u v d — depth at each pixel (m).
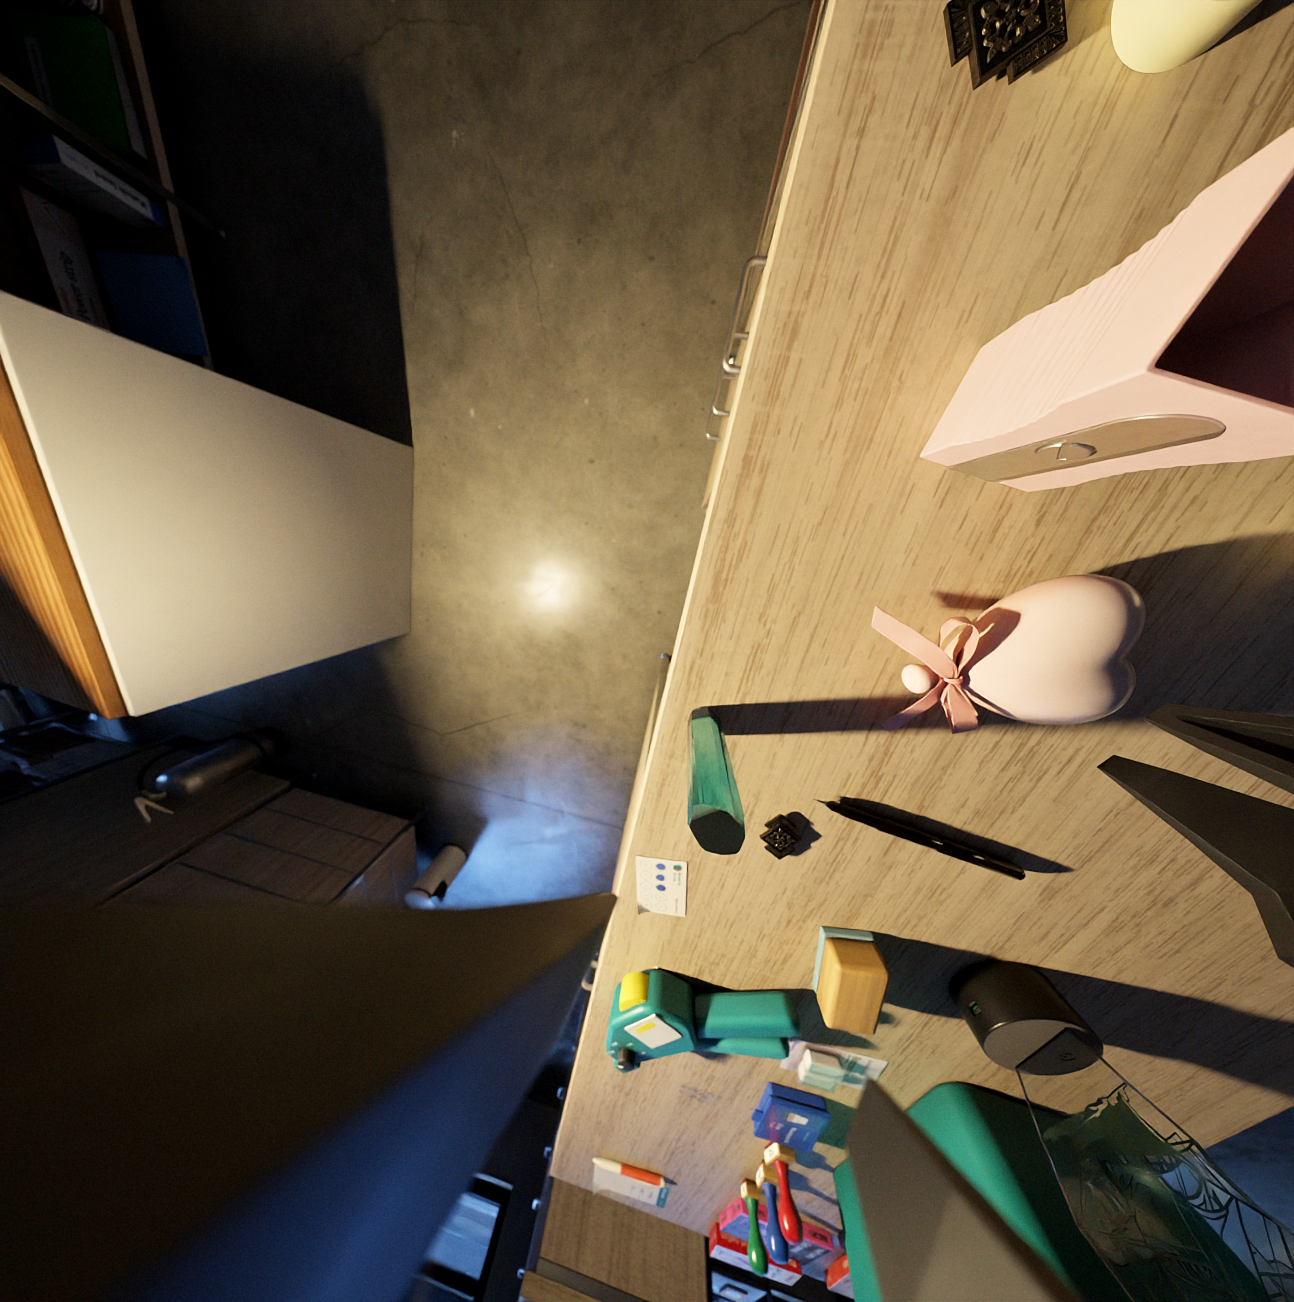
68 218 0.962
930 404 0.181
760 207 0.823
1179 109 0.137
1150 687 0.208
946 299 0.167
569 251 0.911
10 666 0.670
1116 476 0.178
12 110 0.889
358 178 0.935
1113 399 0.108
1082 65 0.138
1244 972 0.261
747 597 0.230
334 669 1.549
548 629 1.299
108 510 0.586
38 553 0.555
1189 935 0.259
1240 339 0.121
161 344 1.049
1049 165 0.148
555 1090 2.539
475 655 1.395
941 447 0.172
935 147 0.151
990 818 0.254
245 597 0.816
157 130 0.883
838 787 0.267
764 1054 0.346
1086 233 0.152
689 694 0.262
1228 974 0.264
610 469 1.074
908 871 0.282
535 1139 2.323
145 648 0.679
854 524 0.205
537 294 0.955
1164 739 0.216
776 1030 0.326
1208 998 0.274
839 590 0.219
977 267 0.161
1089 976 0.287
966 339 0.170
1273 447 0.106
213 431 0.681
